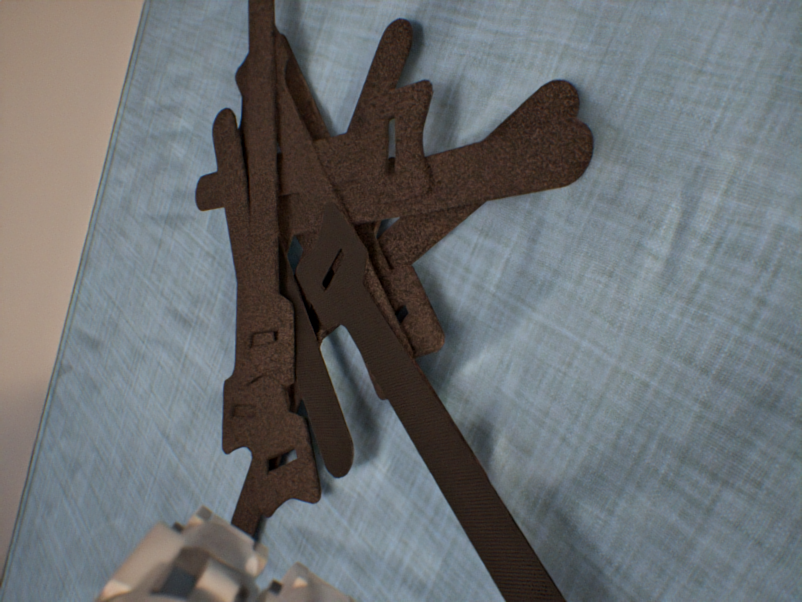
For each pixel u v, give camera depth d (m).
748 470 0.168
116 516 0.427
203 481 0.355
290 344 0.287
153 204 0.424
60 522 0.494
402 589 0.248
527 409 0.216
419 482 0.246
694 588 0.175
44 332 0.511
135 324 0.429
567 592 0.201
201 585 0.072
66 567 0.479
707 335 0.178
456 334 0.239
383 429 0.262
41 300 0.500
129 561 0.067
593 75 0.208
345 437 0.255
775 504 0.163
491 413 0.226
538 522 0.210
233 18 0.370
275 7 0.341
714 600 0.171
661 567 0.182
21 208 0.465
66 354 0.512
